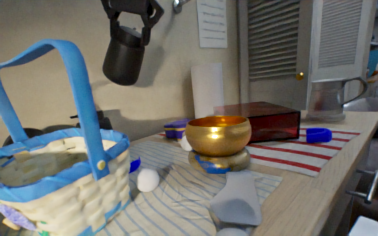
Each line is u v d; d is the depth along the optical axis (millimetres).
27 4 450
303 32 842
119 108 630
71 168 186
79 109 176
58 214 190
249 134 339
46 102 501
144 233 237
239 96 1061
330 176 303
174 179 361
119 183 254
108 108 606
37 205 174
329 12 1729
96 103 581
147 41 458
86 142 188
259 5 946
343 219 752
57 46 159
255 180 318
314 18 828
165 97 742
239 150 349
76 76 169
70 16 507
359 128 491
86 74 177
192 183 338
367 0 1545
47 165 322
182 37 753
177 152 497
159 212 273
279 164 361
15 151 288
